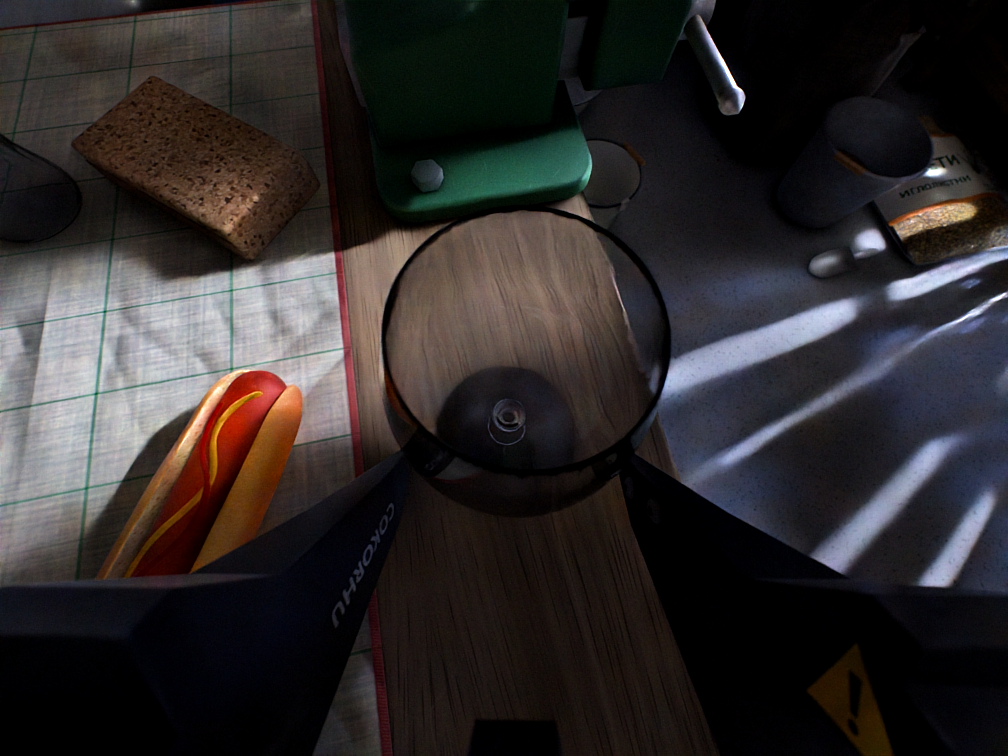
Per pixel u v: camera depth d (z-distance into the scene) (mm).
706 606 79
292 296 220
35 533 181
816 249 1260
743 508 1012
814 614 54
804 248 1260
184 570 155
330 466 193
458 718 164
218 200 204
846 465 1052
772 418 1086
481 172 234
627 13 195
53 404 199
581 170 236
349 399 203
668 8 197
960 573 977
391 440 199
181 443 164
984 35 1280
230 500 158
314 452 195
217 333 213
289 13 291
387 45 186
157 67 271
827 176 1111
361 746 160
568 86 1449
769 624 62
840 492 1030
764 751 65
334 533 82
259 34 284
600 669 171
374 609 175
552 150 240
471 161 236
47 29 280
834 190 1125
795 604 57
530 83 217
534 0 180
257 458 165
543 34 194
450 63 198
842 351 1153
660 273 1220
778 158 1351
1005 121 1291
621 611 178
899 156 1147
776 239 1269
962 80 1411
